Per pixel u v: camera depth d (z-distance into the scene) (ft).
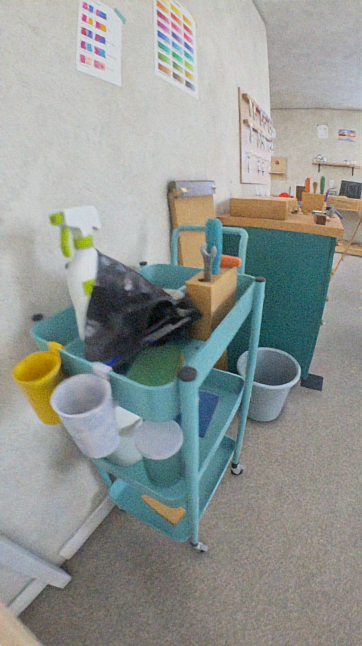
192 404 0.987
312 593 1.548
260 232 3.401
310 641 1.119
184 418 1.035
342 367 4.642
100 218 1.820
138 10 1.402
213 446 1.732
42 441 1.673
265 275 3.635
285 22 4.067
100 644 1.218
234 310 1.438
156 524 2.153
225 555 2.075
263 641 1.217
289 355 3.759
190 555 2.103
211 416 2.231
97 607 1.557
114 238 1.998
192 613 1.542
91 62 1.295
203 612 1.546
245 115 3.913
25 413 1.522
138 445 1.477
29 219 1.328
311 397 4.060
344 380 4.313
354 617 1.199
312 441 3.286
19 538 1.468
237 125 3.771
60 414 0.846
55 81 1.152
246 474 2.972
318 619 1.294
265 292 3.747
